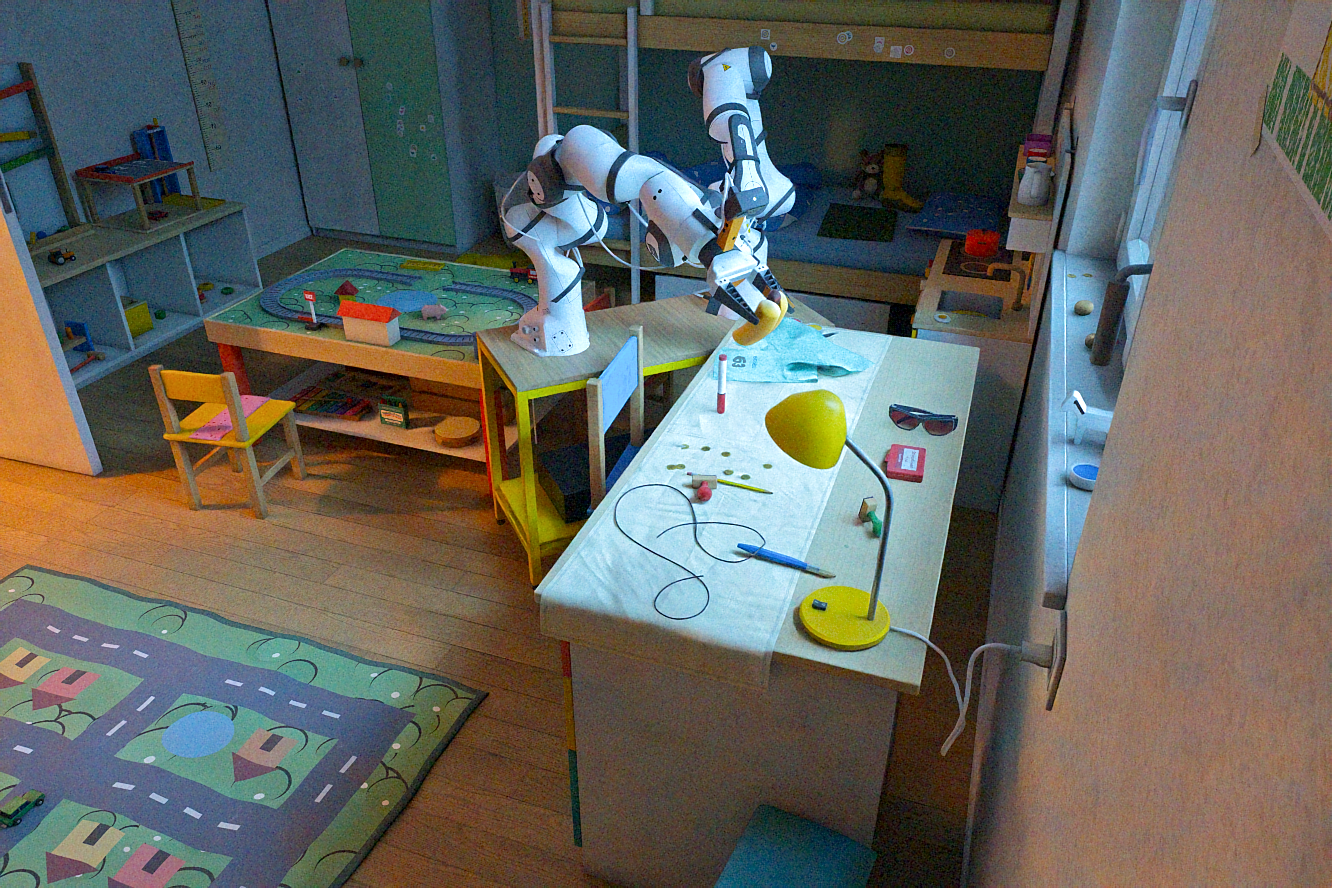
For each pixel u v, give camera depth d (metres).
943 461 1.924
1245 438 0.554
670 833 1.774
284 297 3.304
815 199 4.530
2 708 2.298
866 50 3.552
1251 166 0.655
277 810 2.048
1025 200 2.645
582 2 3.854
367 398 3.400
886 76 4.495
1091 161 2.144
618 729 1.685
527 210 2.363
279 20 4.776
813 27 3.576
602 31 3.849
